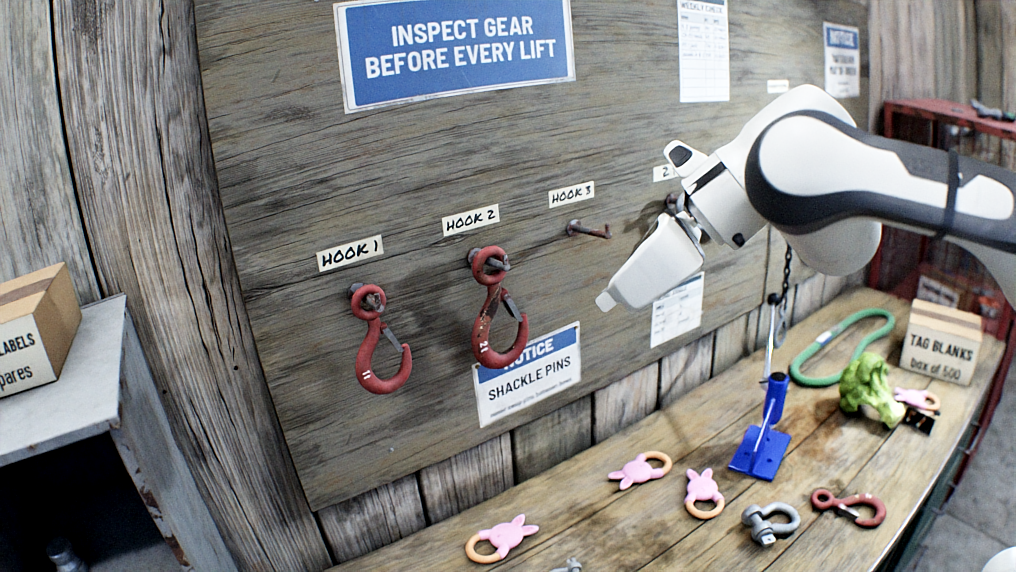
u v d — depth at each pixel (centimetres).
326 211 71.2
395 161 74.1
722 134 107.1
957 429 97.2
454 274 84.1
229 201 64.0
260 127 63.4
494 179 82.9
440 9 70.4
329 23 63.6
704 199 52.3
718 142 107.1
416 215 78.1
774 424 104.2
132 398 47.0
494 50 76.4
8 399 38.5
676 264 49.7
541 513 98.9
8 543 44.0
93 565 50.0
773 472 98.6
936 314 118.7
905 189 32.9
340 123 68.6
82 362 44.6
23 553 47.0
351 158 70.8
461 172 79.8
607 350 106.5
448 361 88.1
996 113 129.4
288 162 66.6
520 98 81.1
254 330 70.4
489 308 83.3
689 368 129.1
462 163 79.4
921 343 116.5
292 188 67.9
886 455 96.5
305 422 78.0
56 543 47.0
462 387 91.0
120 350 46.6
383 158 73.1
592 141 90.3
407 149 74.5
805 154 37.2
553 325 97.3
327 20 63.3
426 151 76.0
